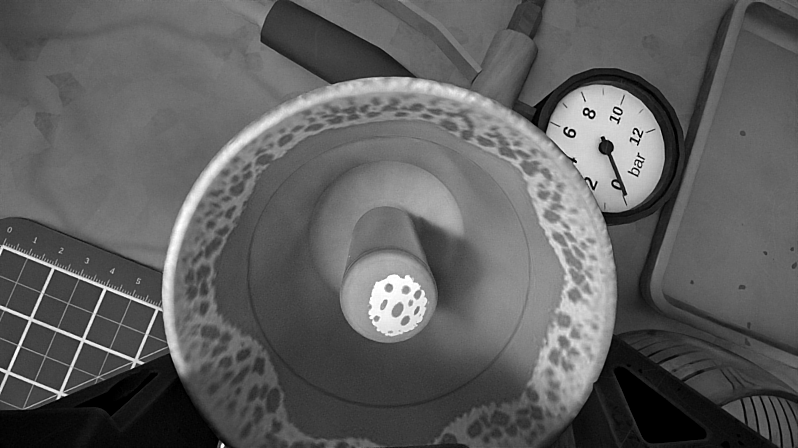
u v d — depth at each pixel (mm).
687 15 278
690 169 249
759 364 264
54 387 230
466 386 130
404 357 147
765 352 244
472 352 137
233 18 254
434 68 262
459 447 70
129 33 249
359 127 109
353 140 118
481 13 267
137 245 241
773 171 271
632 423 97
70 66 245
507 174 113
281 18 231
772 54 277
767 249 267
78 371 231
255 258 126
